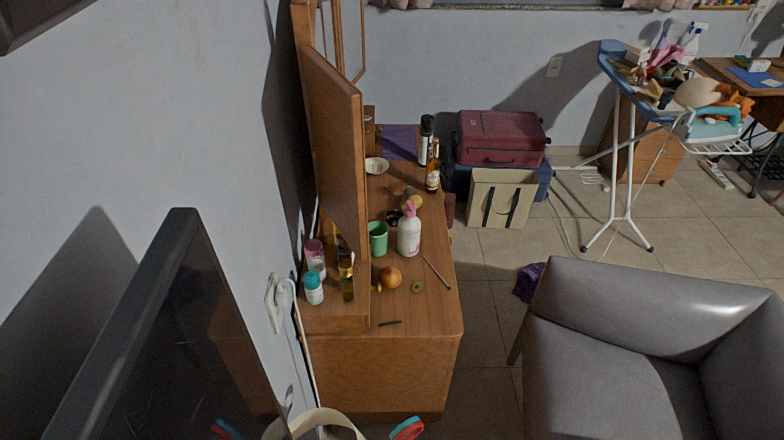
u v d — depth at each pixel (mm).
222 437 328
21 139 271
